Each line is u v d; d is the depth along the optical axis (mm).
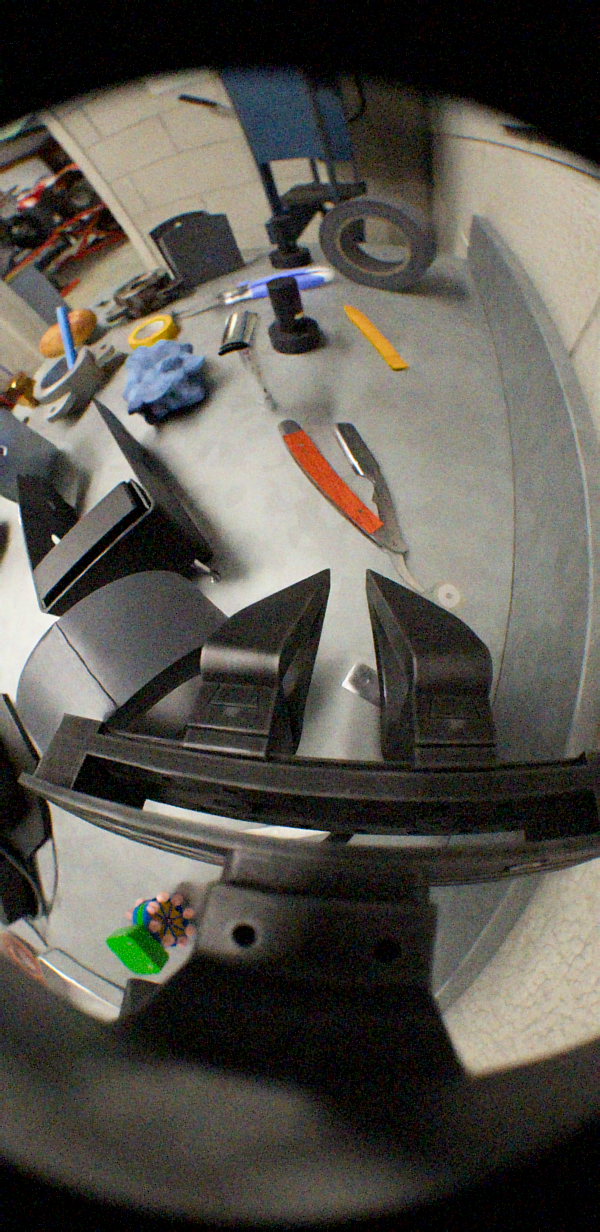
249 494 235
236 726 72
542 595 145
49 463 281
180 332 273
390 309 218
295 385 234
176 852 79
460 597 196
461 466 200
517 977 70
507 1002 63
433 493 204
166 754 71
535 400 139
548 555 141
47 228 1001
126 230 527
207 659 79
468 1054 54
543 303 100
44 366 341
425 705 68
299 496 226
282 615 92
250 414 241
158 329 277
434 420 206
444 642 71
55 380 283
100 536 154
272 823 86
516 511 186
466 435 199
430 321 208
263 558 229
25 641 281
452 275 201
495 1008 66
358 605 212
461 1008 86
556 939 64
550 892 85
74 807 57
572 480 112
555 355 102
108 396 285
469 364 198
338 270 213
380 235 517
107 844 246
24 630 282
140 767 69
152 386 220
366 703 207
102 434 279
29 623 281
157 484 197
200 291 278
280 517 228
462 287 198
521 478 176
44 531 210
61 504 256
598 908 54
